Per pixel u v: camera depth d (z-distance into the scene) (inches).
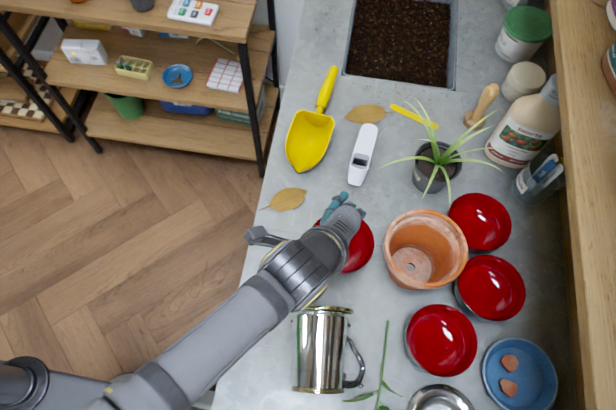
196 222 72.75
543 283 33.57
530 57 41.98
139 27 48.75
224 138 72.09
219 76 60.63
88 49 58.73
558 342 31.82
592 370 18.35
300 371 27.83
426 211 30.29
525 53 40.92
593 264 20.15
